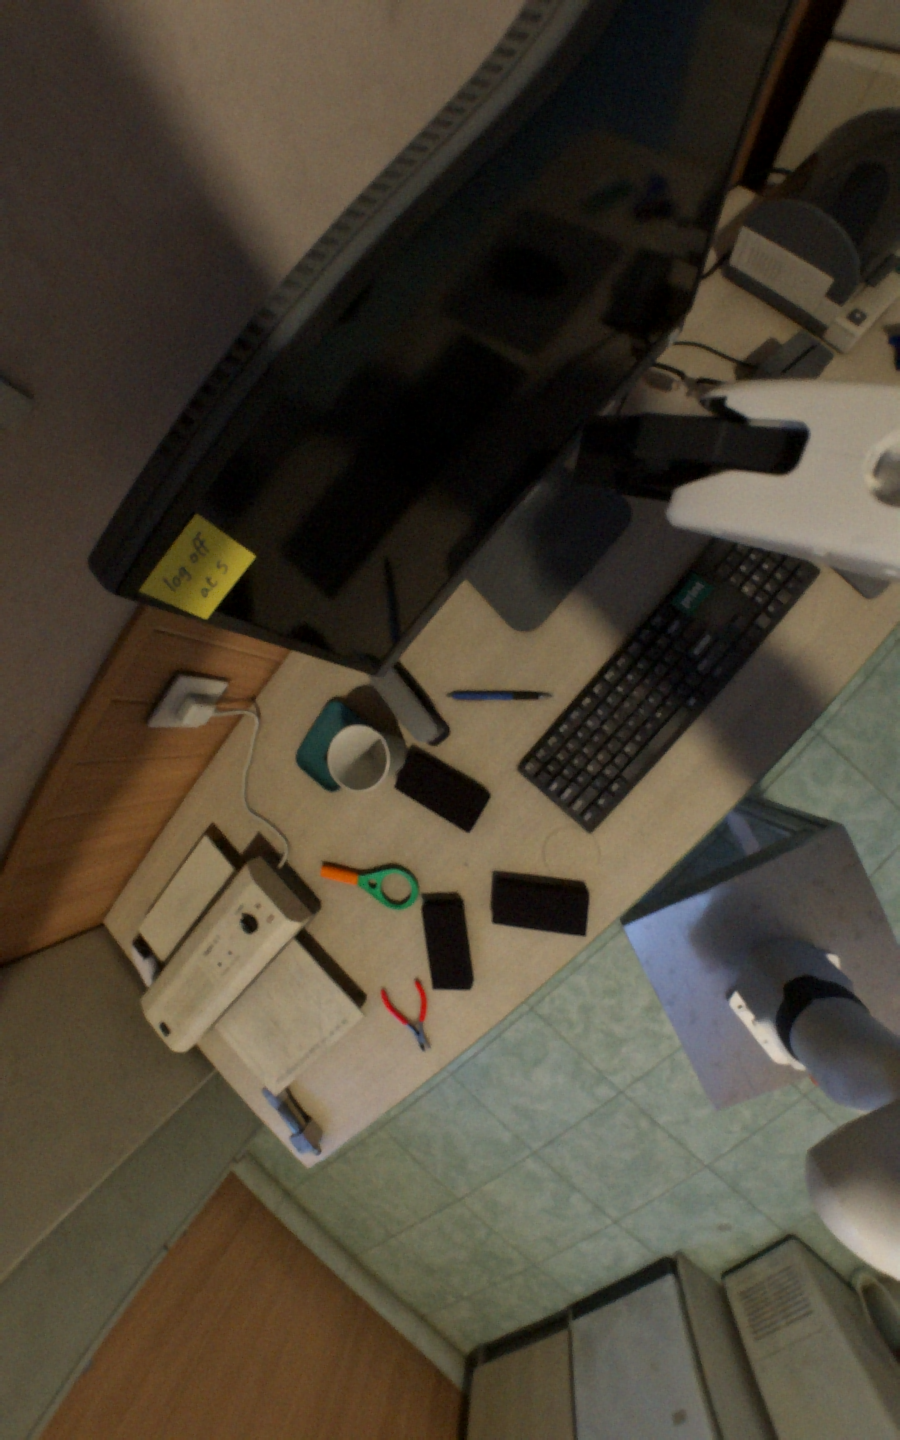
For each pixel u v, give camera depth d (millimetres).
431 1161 1365
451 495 323
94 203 176
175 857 693
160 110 168
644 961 666
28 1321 648
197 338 270
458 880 572
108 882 681
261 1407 958
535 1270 1270
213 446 161
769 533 119
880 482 100
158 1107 582
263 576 237
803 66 460
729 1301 1032
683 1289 1040
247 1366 1001
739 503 123
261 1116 658
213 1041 680
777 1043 543
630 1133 1203
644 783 515
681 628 487
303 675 629
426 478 285
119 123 163
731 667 474
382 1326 1286
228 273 252
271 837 644
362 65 205
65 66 146
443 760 577
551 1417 982
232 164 203
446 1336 1354
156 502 165
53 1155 441
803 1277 952
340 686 614
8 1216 370
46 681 368
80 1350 659
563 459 431
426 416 240
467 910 569
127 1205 886
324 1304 1250
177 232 213
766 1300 970
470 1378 1284
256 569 229
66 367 224
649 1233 1178
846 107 390
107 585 172
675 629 489
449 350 214
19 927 557
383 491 262
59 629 346
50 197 164
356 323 166
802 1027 472
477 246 175
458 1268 1341
